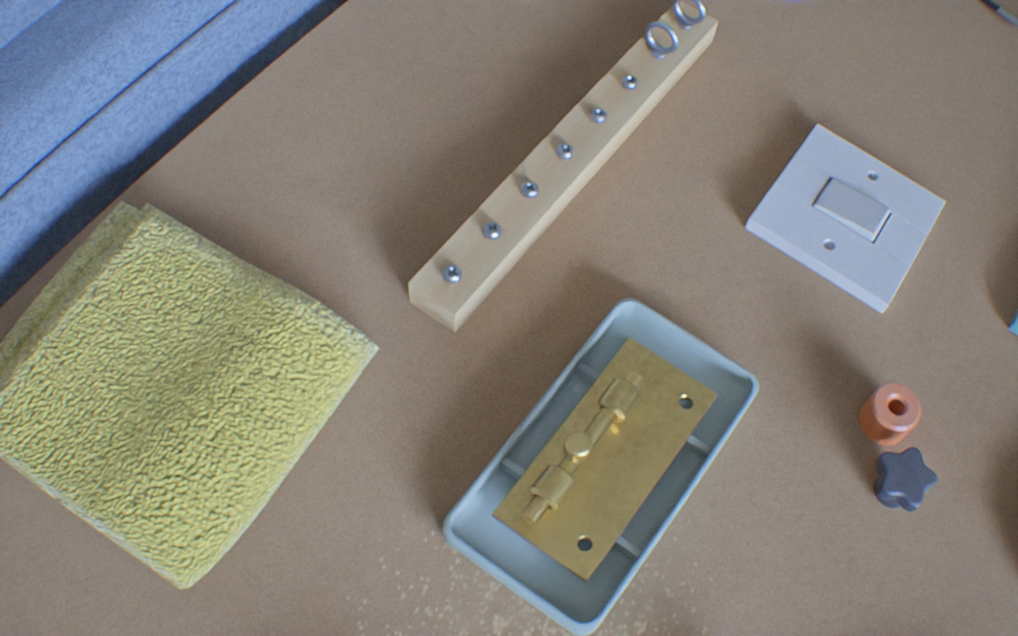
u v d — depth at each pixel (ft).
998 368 1.626
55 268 1.618
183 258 1.588
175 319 1.541
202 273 1.577
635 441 1.476
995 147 1.881
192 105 1.839
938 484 1.514
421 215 1.711
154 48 1.695
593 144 1.735
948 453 1.542
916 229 1.726
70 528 1.399
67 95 1.587
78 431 1.437
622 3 2.003
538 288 1.652
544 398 1.503
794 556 1.446
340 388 1.511
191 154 1.751
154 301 1.553
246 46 1.878
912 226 1.730
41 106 1.559
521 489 1.429
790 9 2.032
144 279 1.569
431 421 1.524
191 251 1.593
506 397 1.551
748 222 1.722
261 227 1.681
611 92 1.798
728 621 1.392
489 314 1.622
